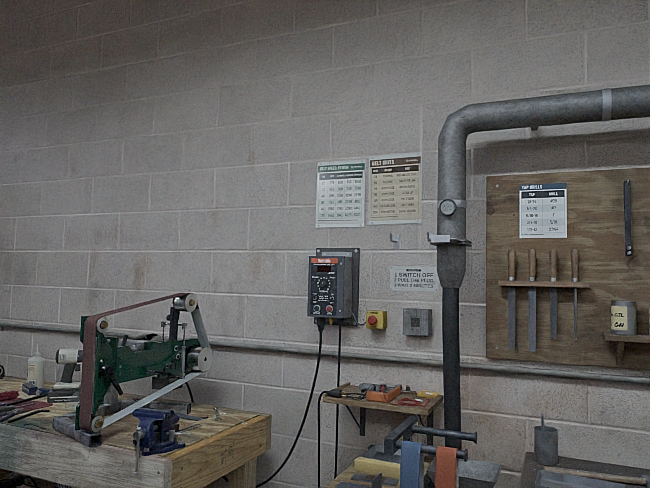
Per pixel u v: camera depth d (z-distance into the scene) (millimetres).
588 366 1853
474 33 2103
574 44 1949
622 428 1797
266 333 2385
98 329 1702
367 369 2179
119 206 2806
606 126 1884
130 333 2709
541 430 1772
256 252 2439
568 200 1899
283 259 2378
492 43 2071
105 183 2860
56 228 2989
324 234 2305
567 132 1935
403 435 1476
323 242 2304
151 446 1603
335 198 2292
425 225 2125
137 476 1597
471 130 1875
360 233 2237
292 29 2451
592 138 1902
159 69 2765
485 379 1987
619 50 1886
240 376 2424
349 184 2270
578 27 1947
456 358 1849
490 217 2005
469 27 2113
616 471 1702
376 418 2148
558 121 1757
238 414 2122
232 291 2476
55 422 1852
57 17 3121
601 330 1825
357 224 2241
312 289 2172
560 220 1904
